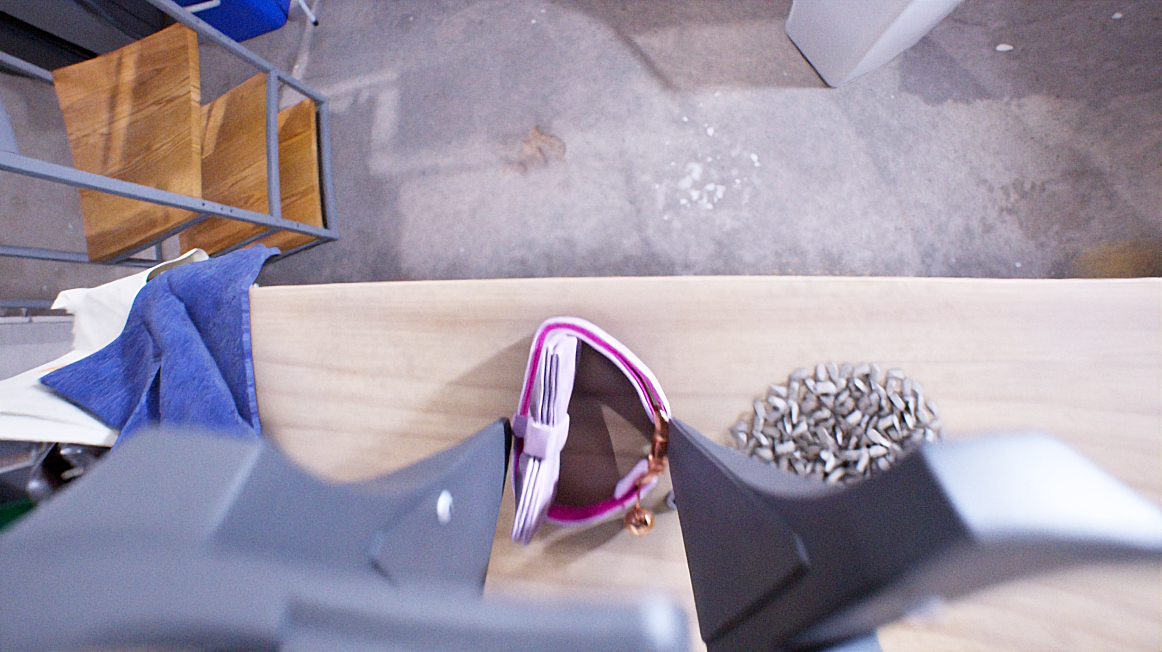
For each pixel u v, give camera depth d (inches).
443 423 6.76
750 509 2.85
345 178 47.57
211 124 40.15
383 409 6.96
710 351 6.02
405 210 45.94
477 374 6.65
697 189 40.33
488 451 4.57
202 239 40.01
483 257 44.20
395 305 6.92
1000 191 34.48
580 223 42.38
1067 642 5.01
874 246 37.19
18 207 61.41
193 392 6.50
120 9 50.89
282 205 46.50
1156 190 32.25
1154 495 4.85
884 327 5.55
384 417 6.96
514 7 43.84
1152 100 32.41
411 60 46.15
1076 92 33.23
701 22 40.11
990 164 34.64
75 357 8.50
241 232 38.71
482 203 44.26
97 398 6.98
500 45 44.08
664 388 6.13
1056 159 33.46
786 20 38.45
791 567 2.20
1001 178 34.44
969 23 34.84
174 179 30.00
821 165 38.11
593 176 42.16
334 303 7.16
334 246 47.74
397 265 46.07
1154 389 4.83
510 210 43.69
